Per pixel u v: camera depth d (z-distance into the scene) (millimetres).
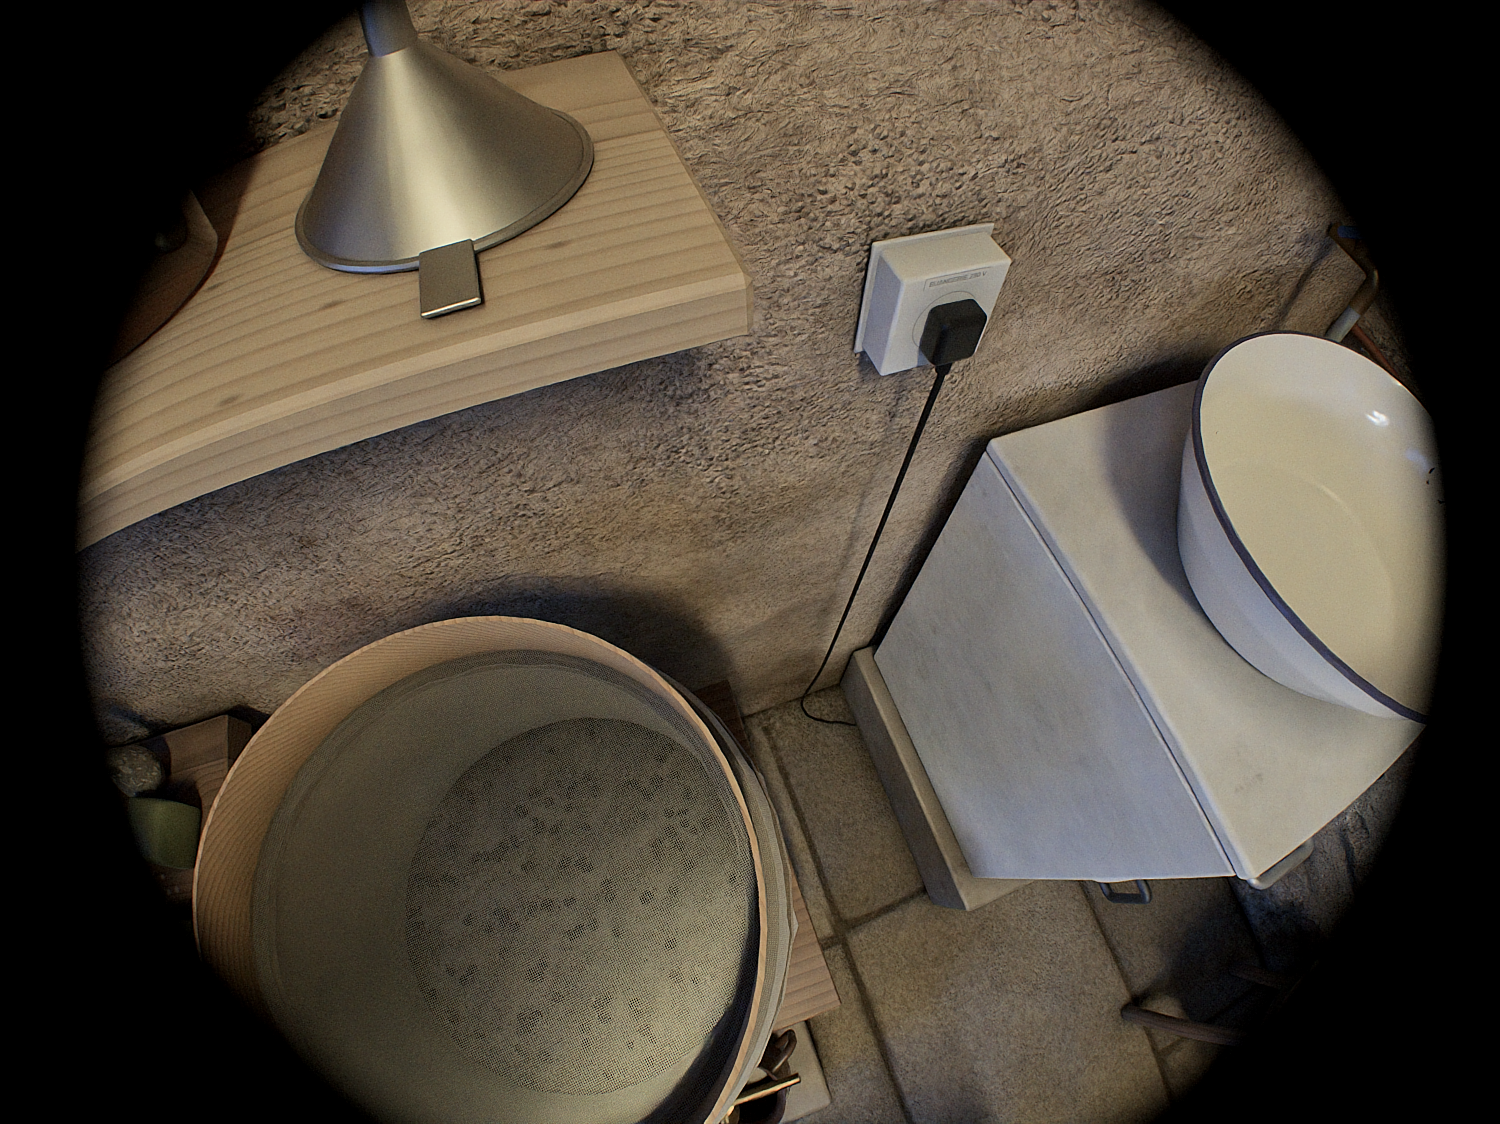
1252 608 400
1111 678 514
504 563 569
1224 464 571
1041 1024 1092
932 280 371
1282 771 434
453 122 153
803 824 1292
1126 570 520
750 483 592
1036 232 429
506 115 163
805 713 1355
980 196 376
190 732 560
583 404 428
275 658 556
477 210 161
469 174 158
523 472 460
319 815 437
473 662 507
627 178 182
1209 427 532
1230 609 434
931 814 1071
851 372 492
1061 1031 1084
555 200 170
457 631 460
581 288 156
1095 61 313
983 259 378
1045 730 648
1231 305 595
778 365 459
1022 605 622
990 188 373
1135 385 695
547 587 638
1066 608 550
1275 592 365
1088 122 349
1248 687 468
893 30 280
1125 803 538
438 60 148
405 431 381
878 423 581
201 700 577
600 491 527
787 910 467
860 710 1303
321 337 149
